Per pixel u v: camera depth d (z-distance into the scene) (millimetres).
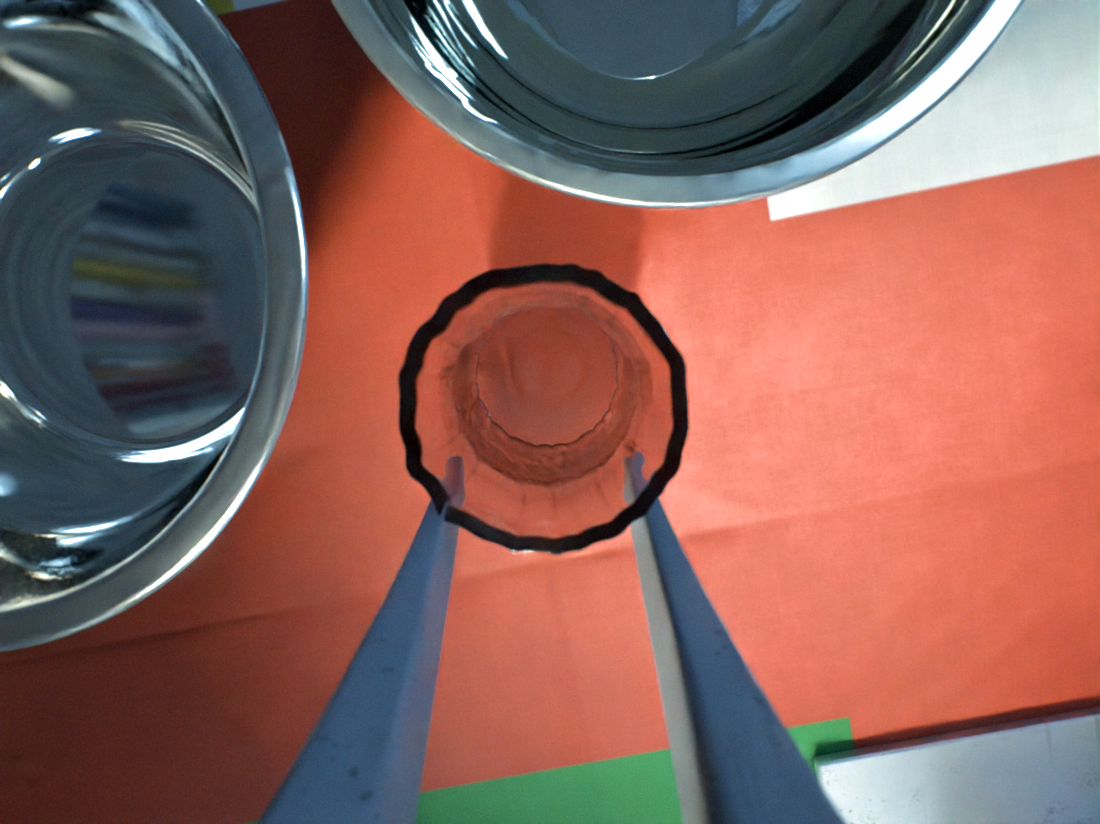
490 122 235
